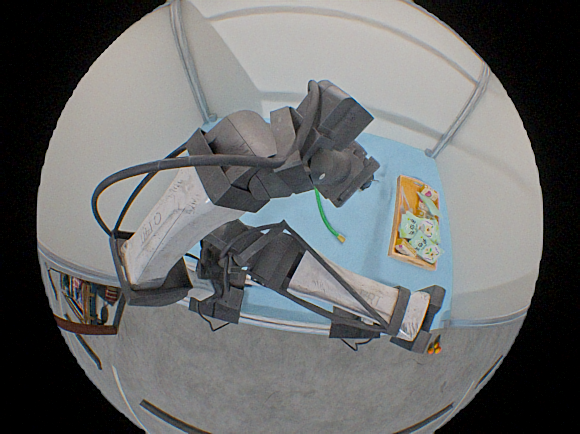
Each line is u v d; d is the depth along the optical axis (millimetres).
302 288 225
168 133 666
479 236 508
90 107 197
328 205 761
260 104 848
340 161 231
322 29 420
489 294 370
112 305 1293
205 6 255
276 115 158
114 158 404
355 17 324
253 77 688
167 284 233
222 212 154
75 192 254
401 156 870
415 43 332
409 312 180
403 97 630
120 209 483
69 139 159
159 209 154
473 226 555
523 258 197
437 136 758
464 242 608
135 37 160
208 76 669
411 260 637
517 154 204
